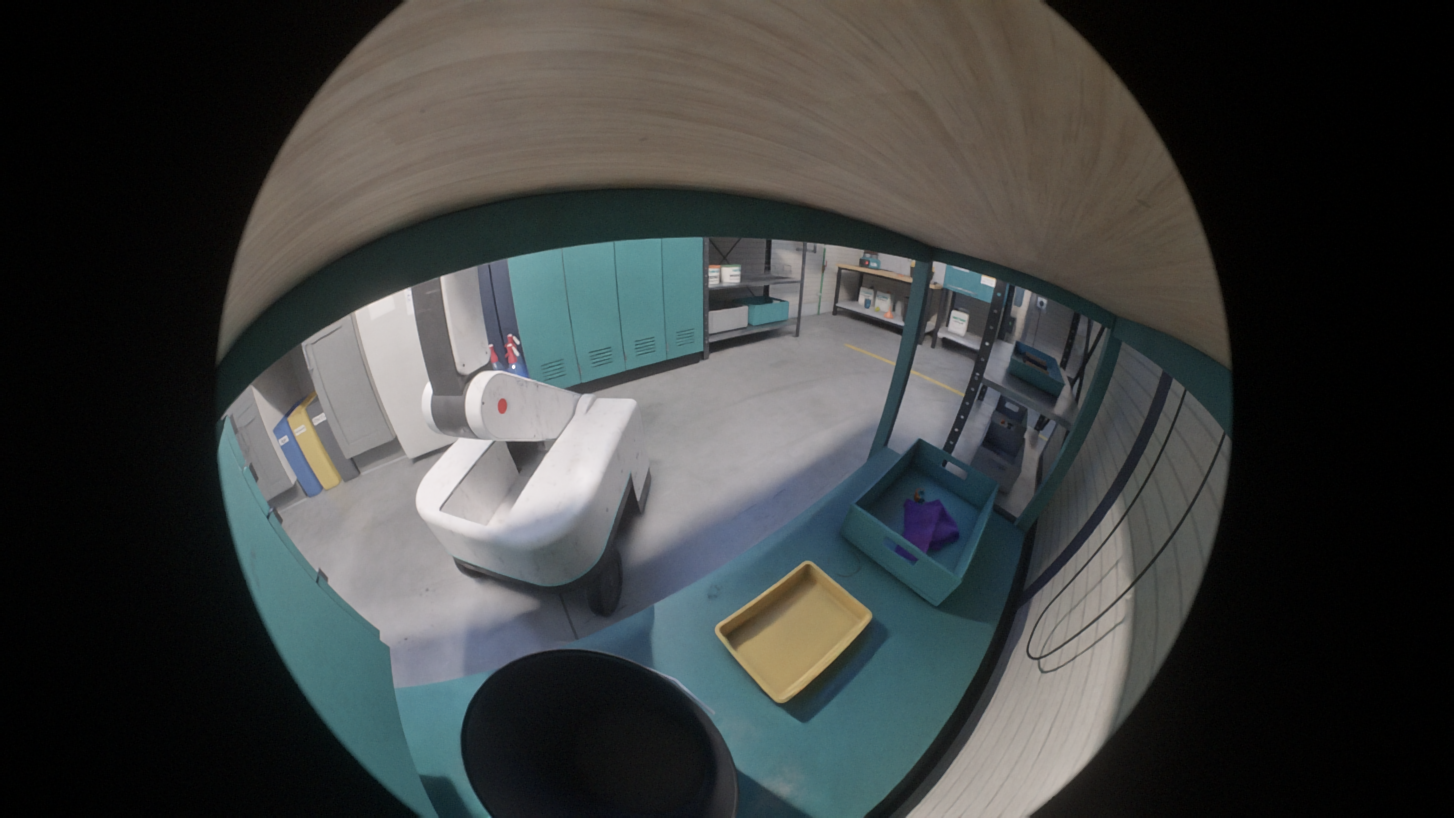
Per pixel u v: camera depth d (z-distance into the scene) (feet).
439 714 0.595
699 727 0.737
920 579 1.609
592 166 0.462
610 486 2.159
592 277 4.520
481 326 1.478
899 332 9.933
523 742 0.541
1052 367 2.855
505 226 0.592
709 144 0.398
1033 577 1.661
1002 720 0.580
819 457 4.061
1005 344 3.759
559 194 0.640
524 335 4.205
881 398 5.551
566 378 4.958
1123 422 1.015
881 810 0.532
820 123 0.275
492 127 0.184
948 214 0.644
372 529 2.086
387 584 1.601
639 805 0.544
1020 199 0.282
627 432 2.606
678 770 0.777
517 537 1.432
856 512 1.994
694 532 3.001
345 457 2.489
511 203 0.572
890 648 1.354
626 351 5.478
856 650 1.389
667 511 3.234
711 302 7.850
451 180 0.283
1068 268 0.577
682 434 4.495
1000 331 3.950
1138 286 0.210
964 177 0.314
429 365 1.287
